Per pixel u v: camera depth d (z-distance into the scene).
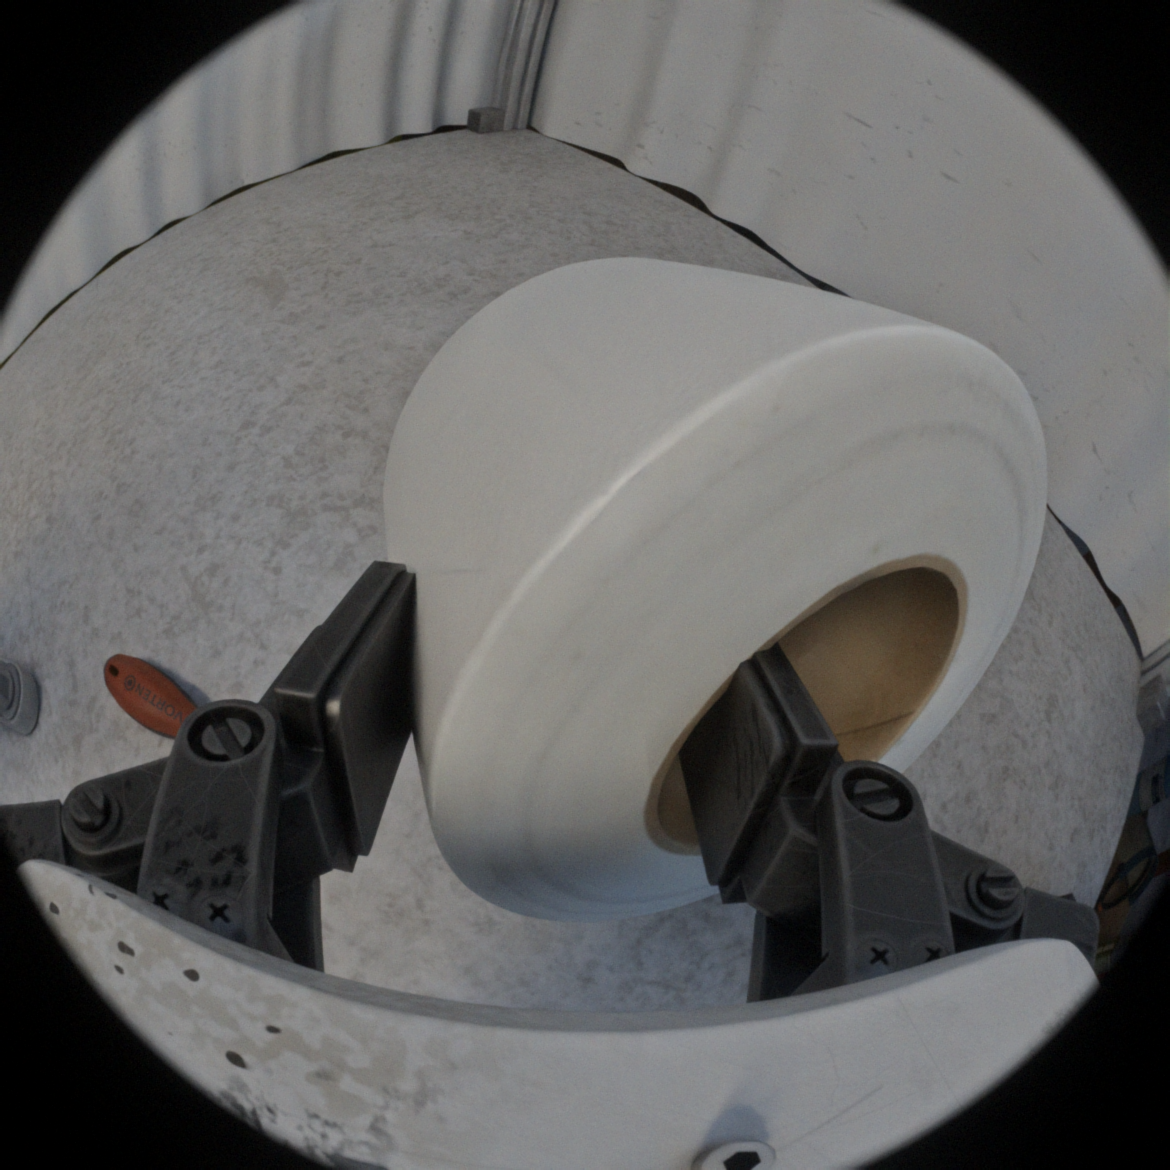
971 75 0.186
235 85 0.277
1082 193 0.185
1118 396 0.279
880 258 0.427
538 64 0.495
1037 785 0.250
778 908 0.058
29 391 0.245
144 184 0.296
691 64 0.392
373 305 0.335
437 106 0.527
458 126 0.916
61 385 0.255
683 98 0.437
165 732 0.169
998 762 0.254
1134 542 0.324
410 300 0.342
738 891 0.068
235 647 0.211
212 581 0.222
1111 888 0.660
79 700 0.173
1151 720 0.280
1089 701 0.293
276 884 0.050
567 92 0.512
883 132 0.317
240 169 0.411
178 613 0.210
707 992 0.178
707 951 0.188
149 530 0.225
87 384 0.261
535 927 0.183
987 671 0.283
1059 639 0.314
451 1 0.344
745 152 0.435
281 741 0.055
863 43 0.241
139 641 0.198
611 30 0.404
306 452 0.267
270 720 0.050
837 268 0.463
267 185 0.435
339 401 0.287
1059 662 0.303
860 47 0.248
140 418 0.256
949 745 0.254
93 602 0.198
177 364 0.282
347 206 0.410
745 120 0.406
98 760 0.165
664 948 0.187
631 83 0.466
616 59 0.442
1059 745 0.268
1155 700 0.275
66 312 0.298
